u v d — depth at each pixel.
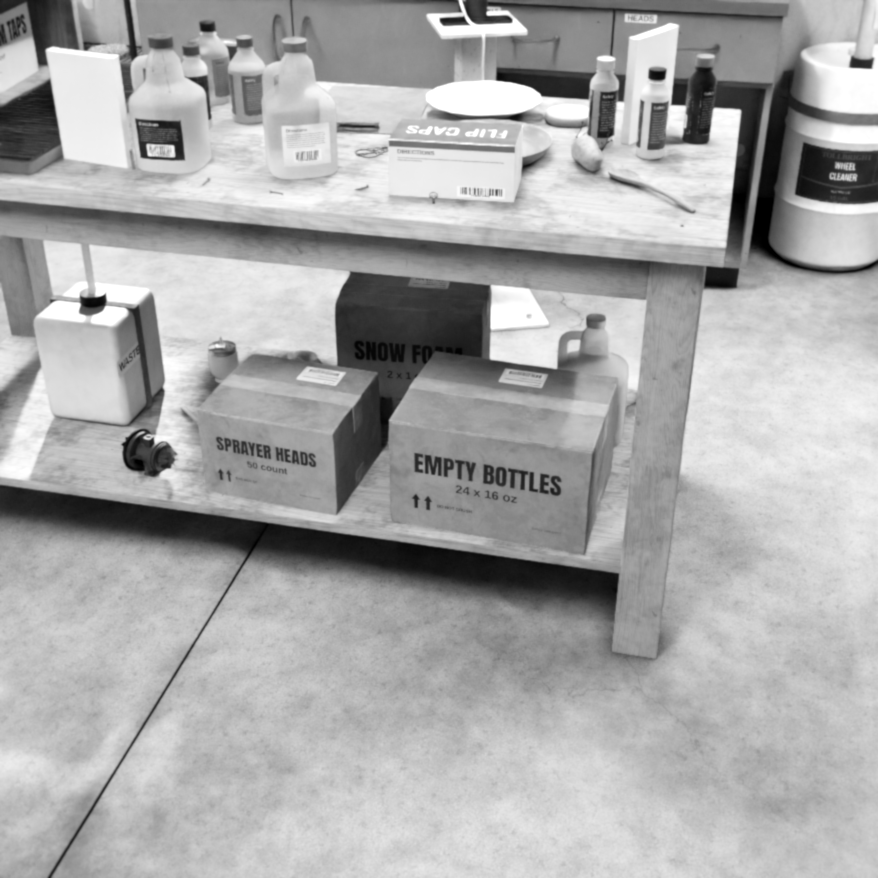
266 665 2.439
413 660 2.451
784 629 2.532
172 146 2.212
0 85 2.673
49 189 2.192
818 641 2.501
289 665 2.439
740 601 2.609
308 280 4.020
